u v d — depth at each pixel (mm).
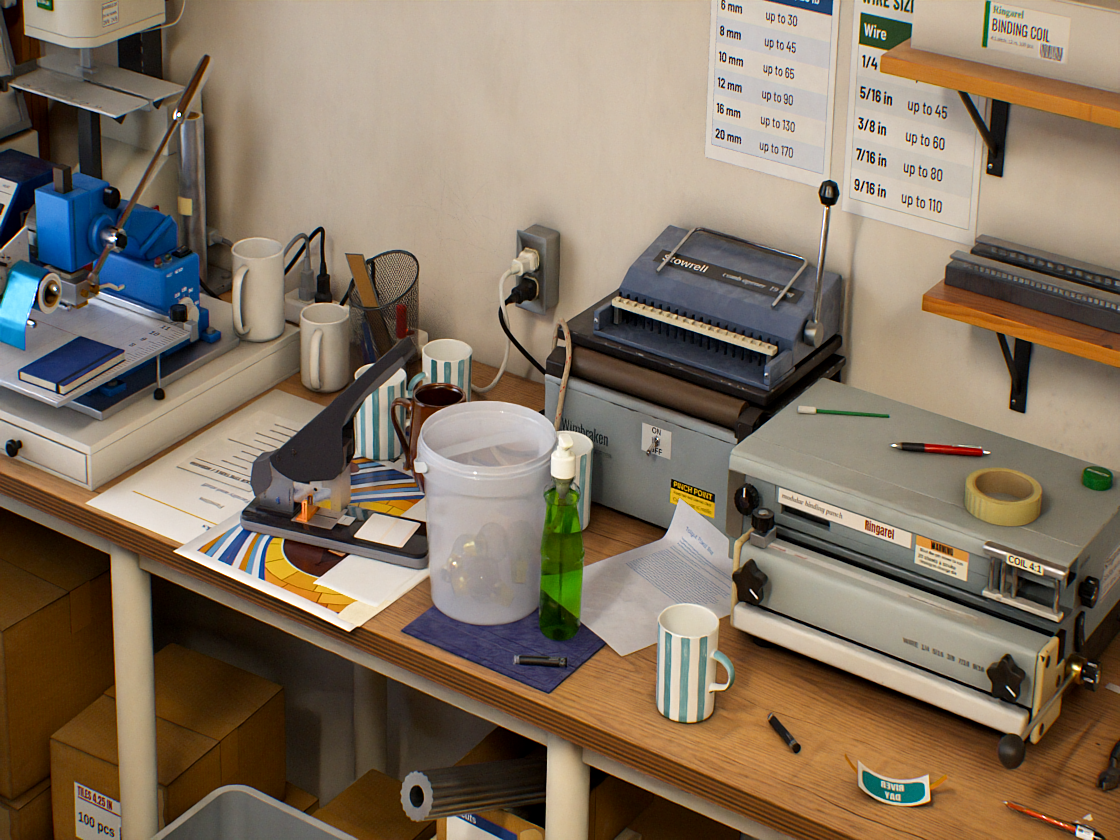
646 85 3639
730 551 3261
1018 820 2861
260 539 3405
